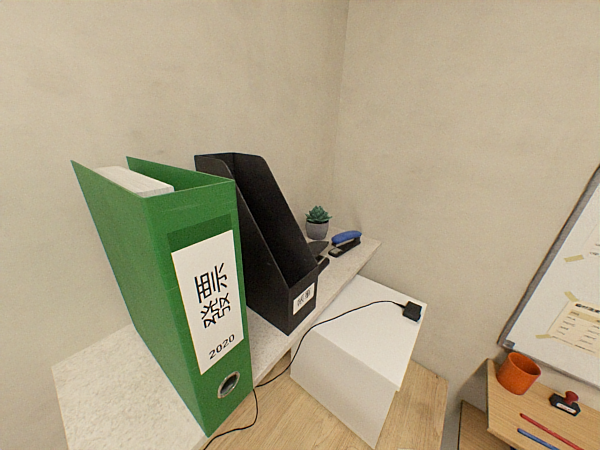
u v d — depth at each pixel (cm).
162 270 16.8
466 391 83.0
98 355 36.8
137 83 33.8
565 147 50.4
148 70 34.4
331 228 86.0
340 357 63.0
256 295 43.7
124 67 32.1
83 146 31.0
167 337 23.4
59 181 30.1
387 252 86.1
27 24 24.7
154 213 15.2
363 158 80.8
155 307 22.5
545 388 65.7
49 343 34.0
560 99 48.7
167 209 15.8
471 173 62.6
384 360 57.7
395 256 84.6
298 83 61.0
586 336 56.7
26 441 35.0
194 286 19.4
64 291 33.7
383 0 63.1
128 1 30.5
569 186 51.8
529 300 62.0
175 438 27.2
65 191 30.8
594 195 49.0
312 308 46.5
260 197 47.7
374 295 80.4
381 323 68.8
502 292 66.5
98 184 21.8
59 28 26.5
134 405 30.4
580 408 60.9
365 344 62.0
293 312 40.0
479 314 72.3
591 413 59.8
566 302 57.2
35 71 26.0
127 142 34.8
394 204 78.8
